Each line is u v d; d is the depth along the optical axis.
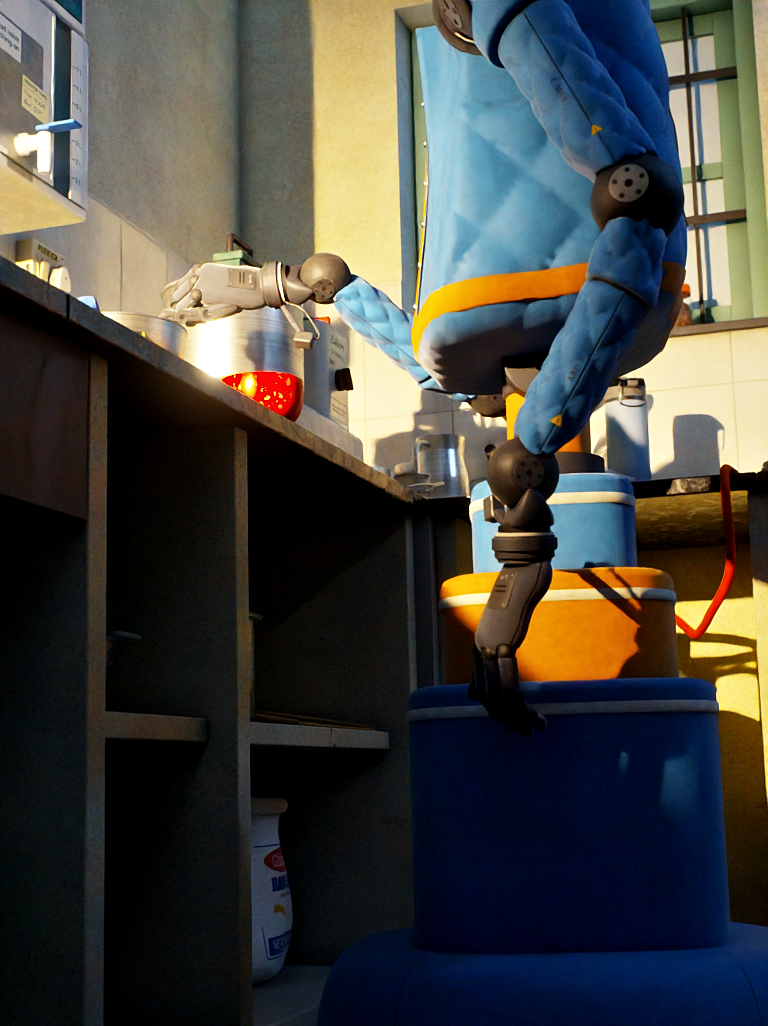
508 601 1.522
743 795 3.066
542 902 1.594
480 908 1.604
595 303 1.524
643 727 1.615
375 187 3.526
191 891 1.915
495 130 1.708
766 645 2.523
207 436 2.006
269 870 2.405
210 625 1.963
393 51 3.566
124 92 3.096
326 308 3.509
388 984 1.576
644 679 1.632
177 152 3.316
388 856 2.595
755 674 3.095
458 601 1.709
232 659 1.947
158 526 2.008
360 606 2.679
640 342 1.820
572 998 1.479
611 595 1.677
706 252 3.458
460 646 1.703
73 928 1.543
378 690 2.645
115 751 1.978
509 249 1.693
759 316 3.325
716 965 1.527
